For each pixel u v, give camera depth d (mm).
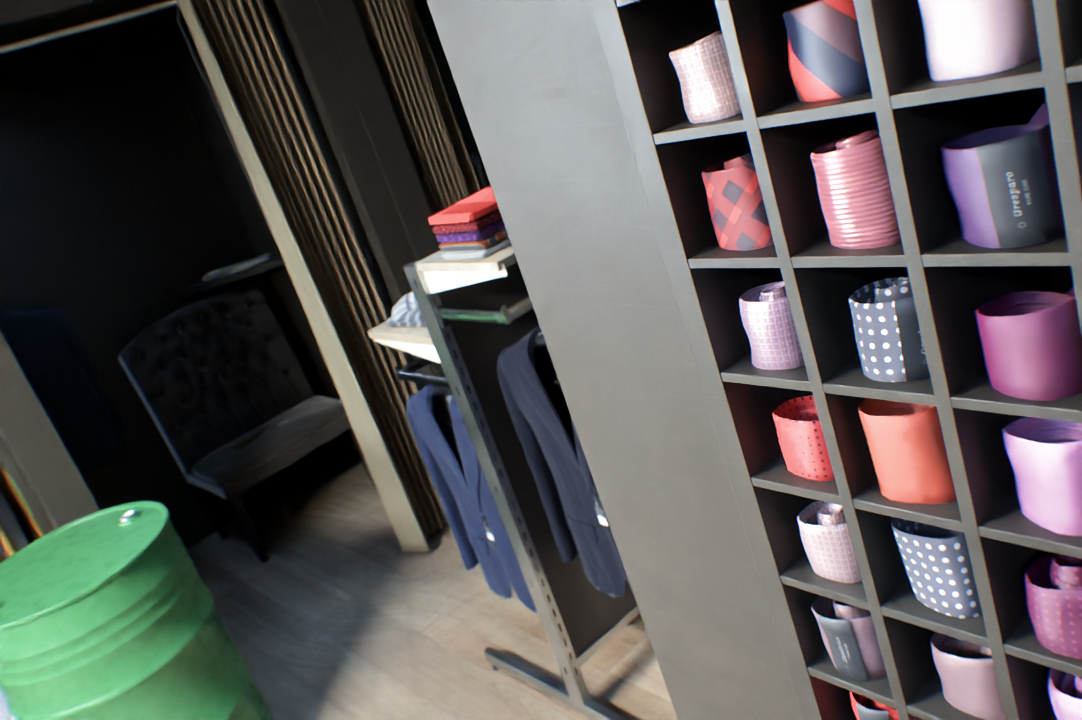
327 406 4660
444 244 2246
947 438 739
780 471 920
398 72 3800
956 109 698
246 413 4755
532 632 3298
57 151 4399
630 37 793
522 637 3291
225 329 4771
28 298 4368
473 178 4110
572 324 1109
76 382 4409
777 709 1166
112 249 4566
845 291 816
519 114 1008
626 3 773
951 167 656
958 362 725
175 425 4581
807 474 888
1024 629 803
